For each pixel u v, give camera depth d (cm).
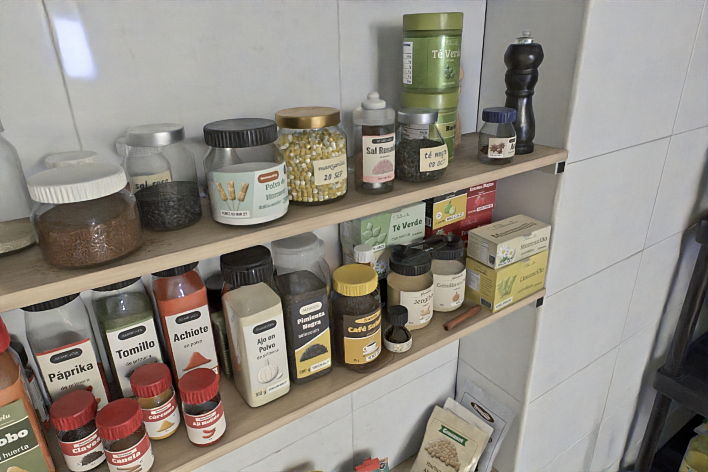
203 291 57.9
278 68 63.2
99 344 61.6
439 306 76.9
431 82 63.6
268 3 59.7
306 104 67.2
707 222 106.1
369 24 68.7
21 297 37.3
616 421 129.8
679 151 97.2
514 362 94.9
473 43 81.2
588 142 77.0
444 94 64.4
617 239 94.3
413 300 70.7
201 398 50.8
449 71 63.5
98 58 51.4
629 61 76.1
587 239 87.3
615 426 130.7
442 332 72.6
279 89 64.2
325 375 64.3
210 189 47.7
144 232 47.7
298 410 58.6
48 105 50.3
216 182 46.3
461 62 81.1
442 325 74.3
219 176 45.8
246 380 57.3
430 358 103.8
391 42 71.8
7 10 46.0
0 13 45.8
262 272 53.4
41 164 51.6
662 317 123.7
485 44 82.2
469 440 100.1
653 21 76.2
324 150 51.5
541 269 81.7
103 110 53.3
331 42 66.3
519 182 83.2
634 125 83.5
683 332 117.3
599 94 74.3
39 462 46.0
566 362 99.4
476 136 84.6
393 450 107.1
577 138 74.8
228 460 80.4
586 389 110.3
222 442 54.2
